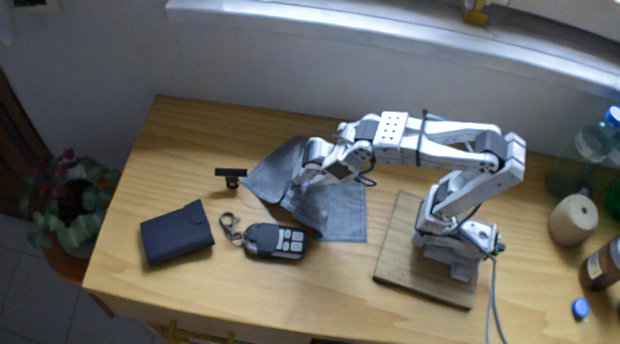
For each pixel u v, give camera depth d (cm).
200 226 61.6
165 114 75.8
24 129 92.5
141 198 66.4
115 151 97.7
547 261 64.7
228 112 76.9
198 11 57.4
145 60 71.5
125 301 59.4
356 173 50.2
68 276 87.6
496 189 44.6
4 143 100.0
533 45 58.7
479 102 69.4
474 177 50.5
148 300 57.8
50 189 74.0
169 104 77.1
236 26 59.0
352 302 59.9
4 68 76.3
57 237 92.4
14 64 75.1
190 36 65.9
